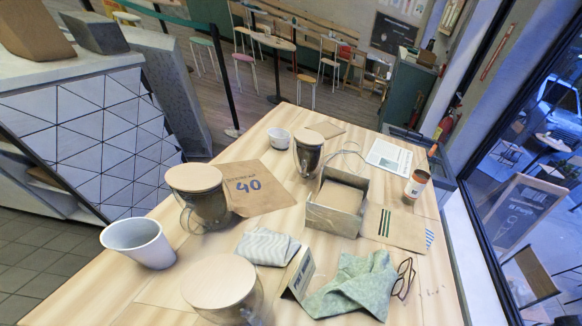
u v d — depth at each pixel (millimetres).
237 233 454
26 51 854
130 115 1234
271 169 621
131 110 1233
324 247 492
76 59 981
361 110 4261
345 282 401
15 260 1195
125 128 1225
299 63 4939
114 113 1154
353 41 4750
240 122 2755
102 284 331
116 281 338
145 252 317
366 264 452
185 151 2021
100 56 1056
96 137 1102
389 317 425
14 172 1059
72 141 1014
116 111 1161
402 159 883
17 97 826
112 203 1253
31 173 1080
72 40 1082
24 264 1195
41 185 1114
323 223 498
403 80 2707
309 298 401
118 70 1123
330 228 509
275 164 641
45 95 895
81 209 1356
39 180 1124
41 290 1142
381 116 3564
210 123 2559
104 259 354
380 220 596
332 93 4444
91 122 1067
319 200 517
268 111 3159
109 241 306
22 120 851
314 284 426
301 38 4857
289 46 2899
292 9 4464
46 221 1368
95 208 1172
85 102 1026
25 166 1090
